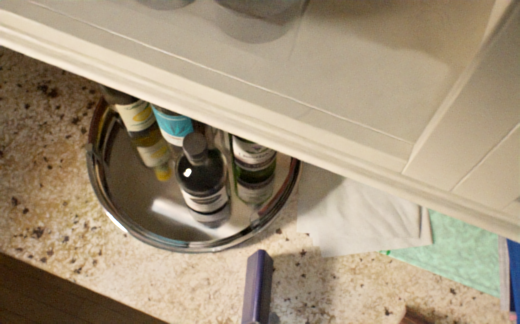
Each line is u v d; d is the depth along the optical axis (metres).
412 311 0.974
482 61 0.366
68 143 1.086
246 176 1.063
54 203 1.049
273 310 0.991
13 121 1.100
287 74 0.563
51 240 1.028
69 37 0.578
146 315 1.884
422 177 0.550
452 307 0.994
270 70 0.565
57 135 1.091
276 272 1.011
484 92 0.394
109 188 1.054
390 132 0.544
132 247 1.024
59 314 1.884
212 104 0.582
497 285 1.002
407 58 0.569
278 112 0.551
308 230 1.034
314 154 0.577
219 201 1.002
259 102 0.554
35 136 1.090
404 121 0.548
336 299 0.997
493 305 0.996
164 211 1.041
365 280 1.008
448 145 0.476
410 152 0.539
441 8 0.587
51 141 1.087
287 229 1.035
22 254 1.020
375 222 1.032
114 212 1.019
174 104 0.595
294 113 0.551
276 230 1.035
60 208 1.046
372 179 0.570
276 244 1.027
